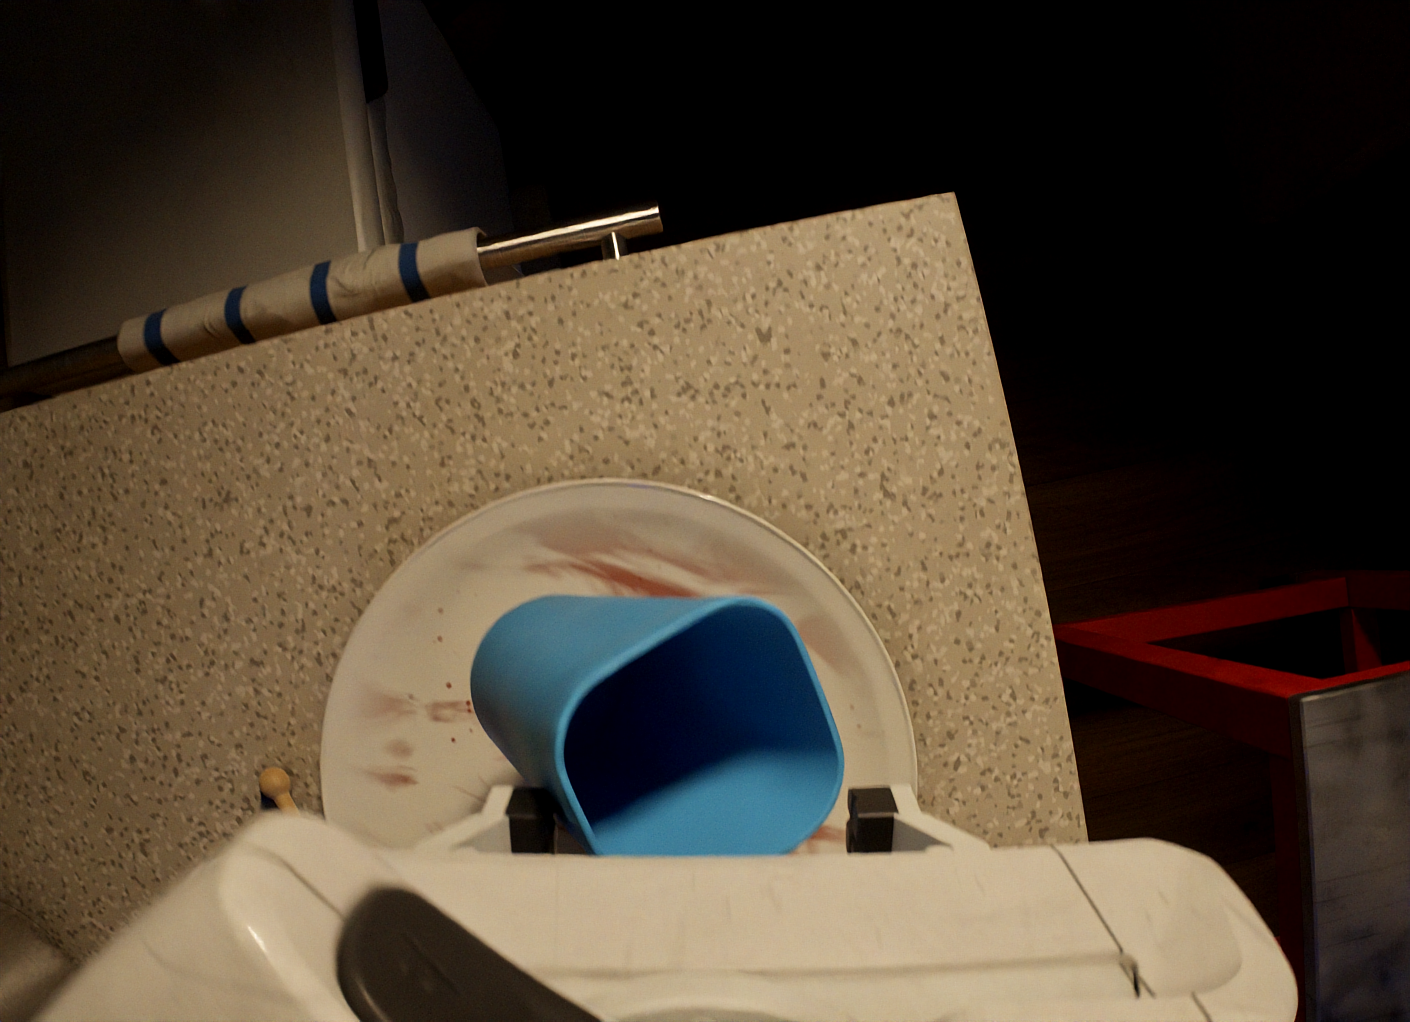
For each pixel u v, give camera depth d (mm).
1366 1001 486
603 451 411
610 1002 146
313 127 707
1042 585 398
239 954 79
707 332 411
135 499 423
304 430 419
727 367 410
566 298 415
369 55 733
